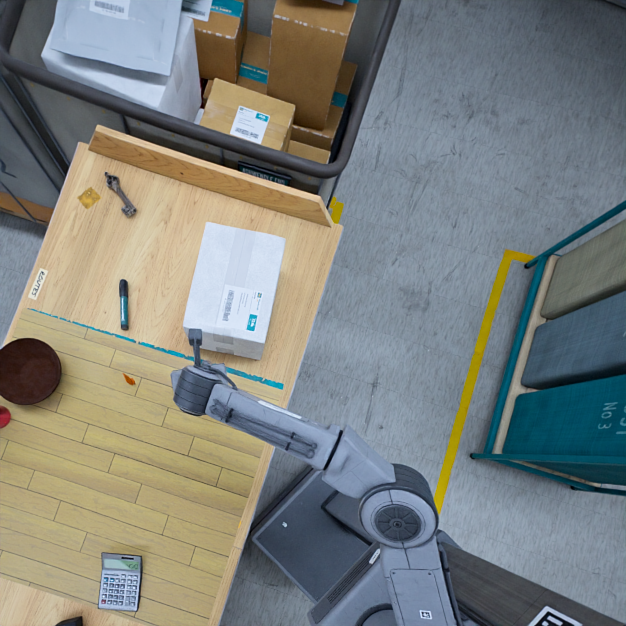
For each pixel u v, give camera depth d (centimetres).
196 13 102.1
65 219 88.5
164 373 84.9
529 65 186.7
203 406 49.8
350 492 44.4
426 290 176.4
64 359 85.2
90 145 88.3
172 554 81.1
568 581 163.9
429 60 187.2
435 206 180.4
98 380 84.7
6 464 82.9
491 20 188.9
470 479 167.9
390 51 187.7
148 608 80.0
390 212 180.2
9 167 126.9
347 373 172.5
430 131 183.9
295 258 87.7
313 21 88.6
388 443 169.4
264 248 73.3
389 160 182.6
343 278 177.0
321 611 73.1
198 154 92.0
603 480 147.4
